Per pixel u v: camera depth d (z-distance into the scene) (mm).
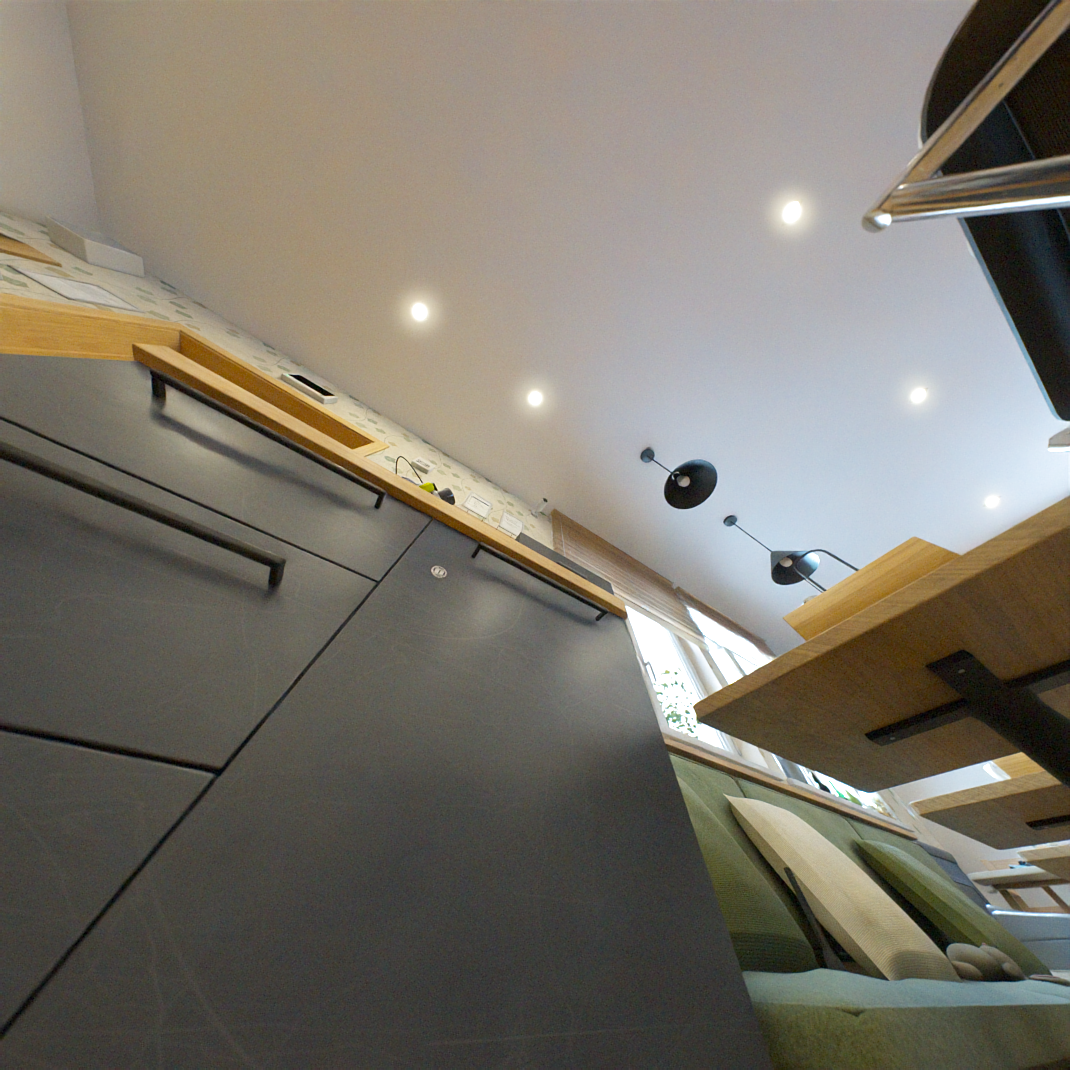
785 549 2430
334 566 351
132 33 1129
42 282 1016
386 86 1188
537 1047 181
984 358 1672
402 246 1449
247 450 409
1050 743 385
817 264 1464
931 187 194
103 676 191
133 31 1127
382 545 422
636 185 1327
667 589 2412
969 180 181
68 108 1205
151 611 228
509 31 1115
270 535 336
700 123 1228
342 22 1110
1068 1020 425
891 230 1394
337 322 1623
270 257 1479
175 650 219
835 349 1659
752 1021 255
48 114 1174
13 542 213
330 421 1475
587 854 278
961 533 2320
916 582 363
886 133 1236
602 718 419
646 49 1132
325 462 433
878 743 531
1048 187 160
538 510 2072
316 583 322
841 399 1800
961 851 1847
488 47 1135
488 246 1445
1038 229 232
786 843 778
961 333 1610
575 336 1643
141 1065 122
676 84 1176
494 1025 178
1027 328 277
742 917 460
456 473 1873
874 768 622
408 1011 166
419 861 211
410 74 1172
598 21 1101
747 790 1076
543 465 2060
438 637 361
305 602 300
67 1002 123
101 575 227
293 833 188
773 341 1642
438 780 253
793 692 461
